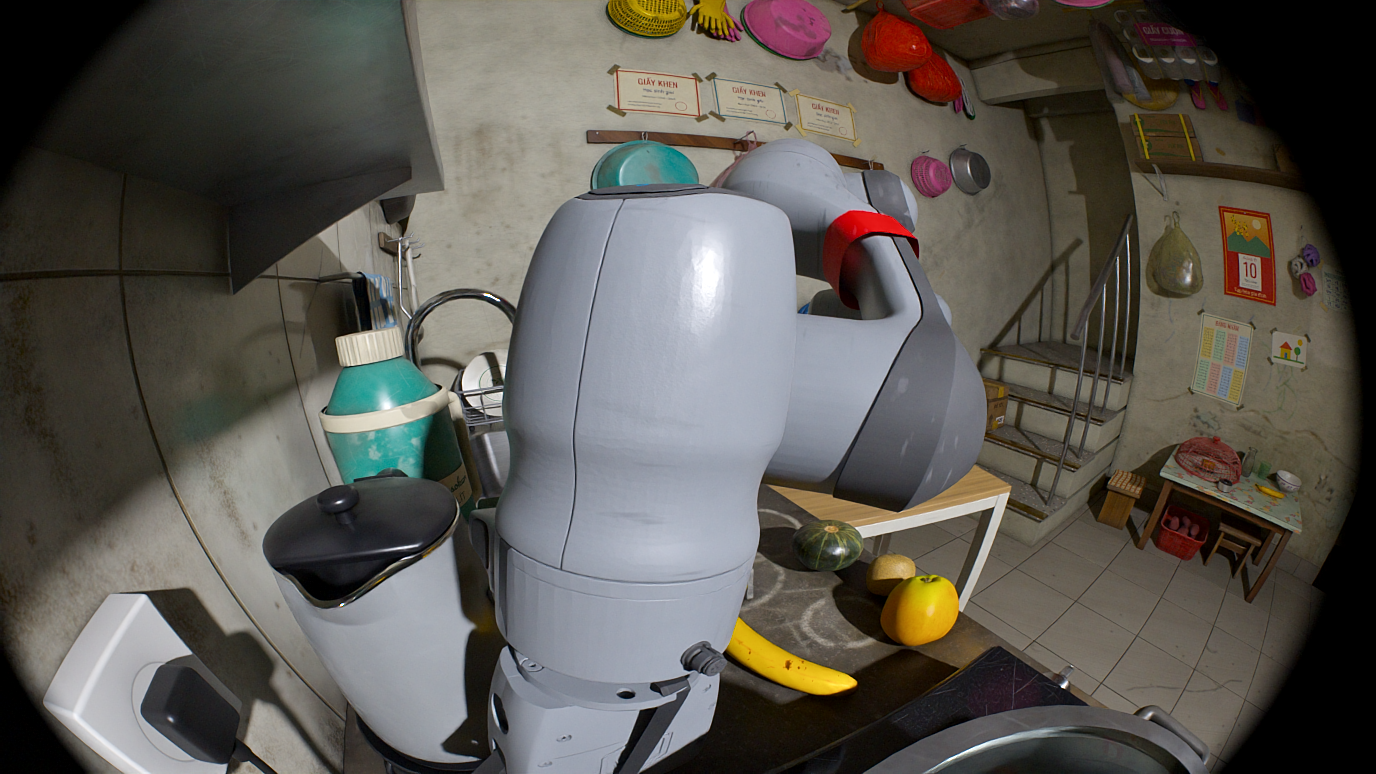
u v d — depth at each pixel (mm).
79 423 94
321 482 403
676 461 112
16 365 52
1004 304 2128
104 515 102
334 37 86
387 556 194
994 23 1052
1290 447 577
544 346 115
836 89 1410
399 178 279
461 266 1233
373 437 348
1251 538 646
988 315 2092
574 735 131
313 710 211
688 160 1217
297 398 381
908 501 171
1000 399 1771
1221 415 976
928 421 154
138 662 71
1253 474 769
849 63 1382
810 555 421
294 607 173
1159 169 890
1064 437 1567
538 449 120
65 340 84
